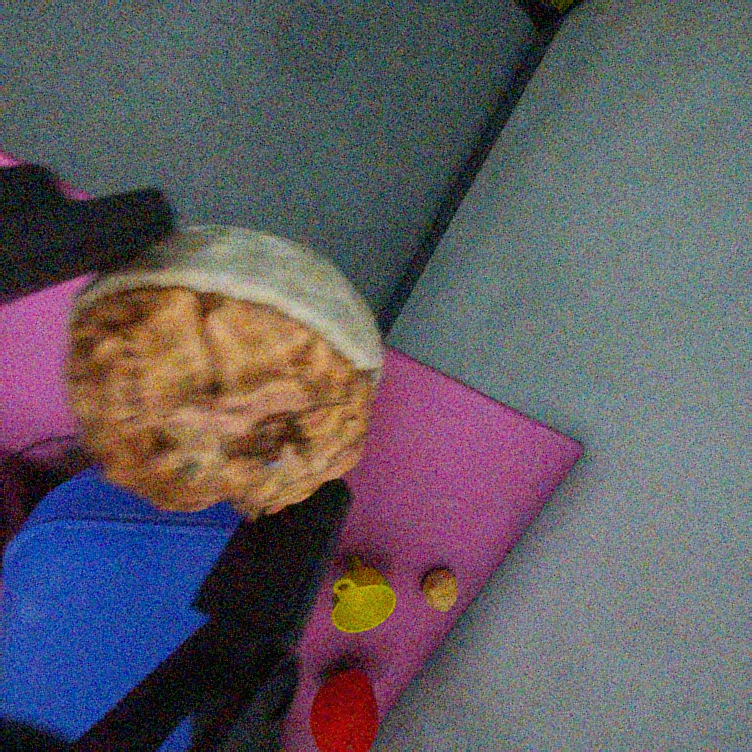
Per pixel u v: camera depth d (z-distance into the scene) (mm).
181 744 195
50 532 135
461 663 335
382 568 295
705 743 189
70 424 187
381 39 754
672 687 208
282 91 740
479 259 637
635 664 227
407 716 364
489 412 264
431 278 799
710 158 326
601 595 259
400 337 816
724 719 187
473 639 335
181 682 68
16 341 167
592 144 488
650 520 252
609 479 287
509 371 445
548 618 284
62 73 643
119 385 56
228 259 62
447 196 913
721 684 193
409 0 742
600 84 531
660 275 321
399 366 228
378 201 872
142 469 57
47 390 178
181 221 775
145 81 677
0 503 192
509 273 535
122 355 56
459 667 335
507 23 807
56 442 188
